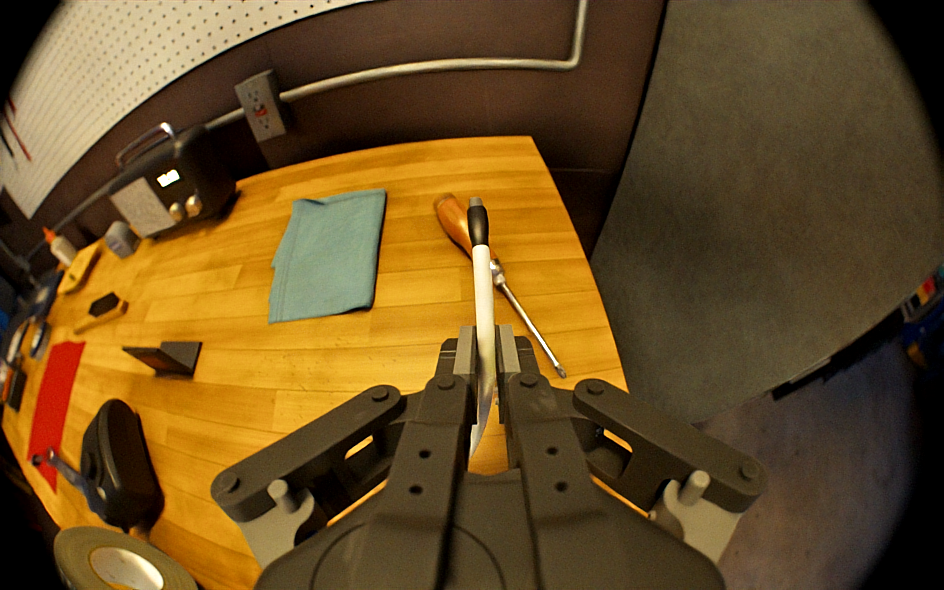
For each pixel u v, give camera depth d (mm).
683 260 373
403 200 360
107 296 259
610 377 228
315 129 432
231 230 359
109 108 223
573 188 586
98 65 146
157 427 193
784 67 122
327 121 424
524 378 82
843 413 740
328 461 60
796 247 172
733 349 273
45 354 218
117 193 255
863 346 378
